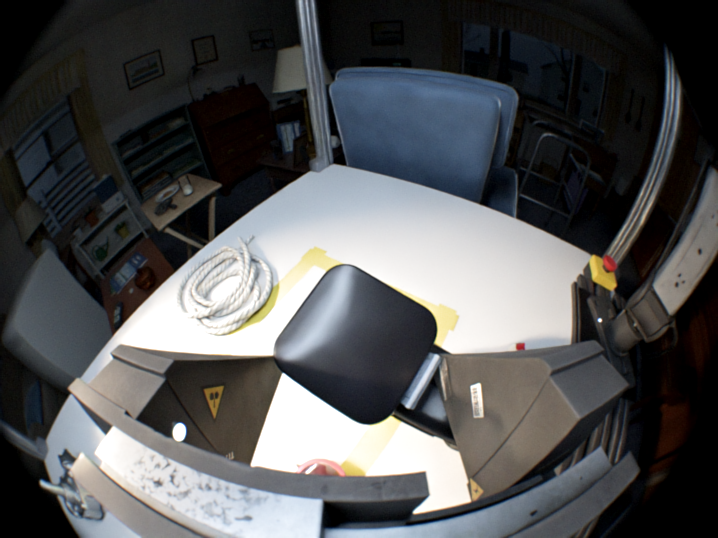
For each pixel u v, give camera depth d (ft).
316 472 0.662
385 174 2.583
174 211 2.859
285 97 7.523
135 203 5.625
